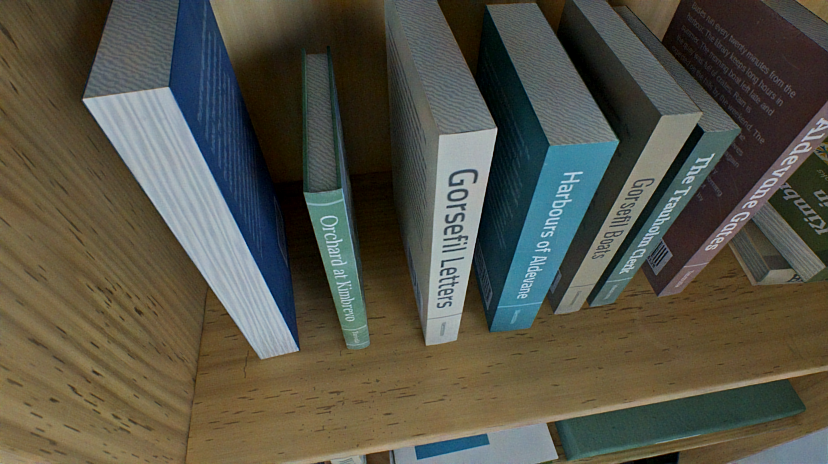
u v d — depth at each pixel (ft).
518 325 1.167
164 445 0.910
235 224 0.729
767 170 0.861
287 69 1.186
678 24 1.034
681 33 1.029
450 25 1.164
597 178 0.741
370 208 1.432
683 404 1.953
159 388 0.920
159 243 1.002
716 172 0.985
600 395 1.086
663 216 0.927
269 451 0.999
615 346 1.163
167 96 0.532
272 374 1.104
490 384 1.099
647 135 0.730
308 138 0.767
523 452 1.828
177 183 0.635
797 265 1.204
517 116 0.797
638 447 2.029
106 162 0.828
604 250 0.985
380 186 1.490
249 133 1.041
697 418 1.918
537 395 1.084
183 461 0.982
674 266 1.165
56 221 0.673
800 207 1.245
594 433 1.876
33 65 0.662
